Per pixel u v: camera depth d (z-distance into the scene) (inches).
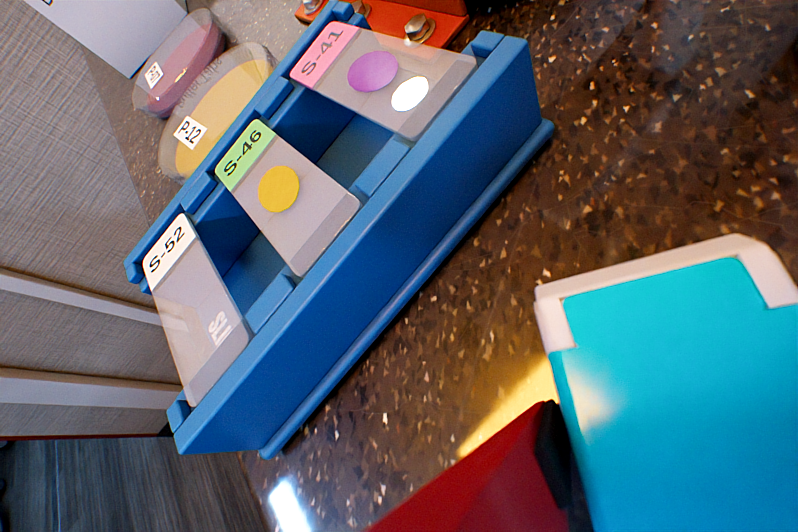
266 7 9.69
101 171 32.53
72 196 32.32
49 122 28.68
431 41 5.64
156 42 13.22
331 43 4.84
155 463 58.96
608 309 2.07
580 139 4.01
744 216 3.05
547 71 4.54
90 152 31.28
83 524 62.48
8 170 28.87
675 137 3.53
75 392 41.88
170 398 51.21
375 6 6.79
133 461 61.84
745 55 3.48
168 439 59.45
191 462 55.09
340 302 3.62
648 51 3.98
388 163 3.43
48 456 75.85
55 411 43.50
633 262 2.24
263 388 3.65
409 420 3.84
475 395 3.60
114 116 13.05
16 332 35.99
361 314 3.96
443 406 3.72
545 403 2.92
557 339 2.14
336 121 5.54
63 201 32.14
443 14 5.72
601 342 2.03
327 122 5.46
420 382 3.93
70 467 70.47
